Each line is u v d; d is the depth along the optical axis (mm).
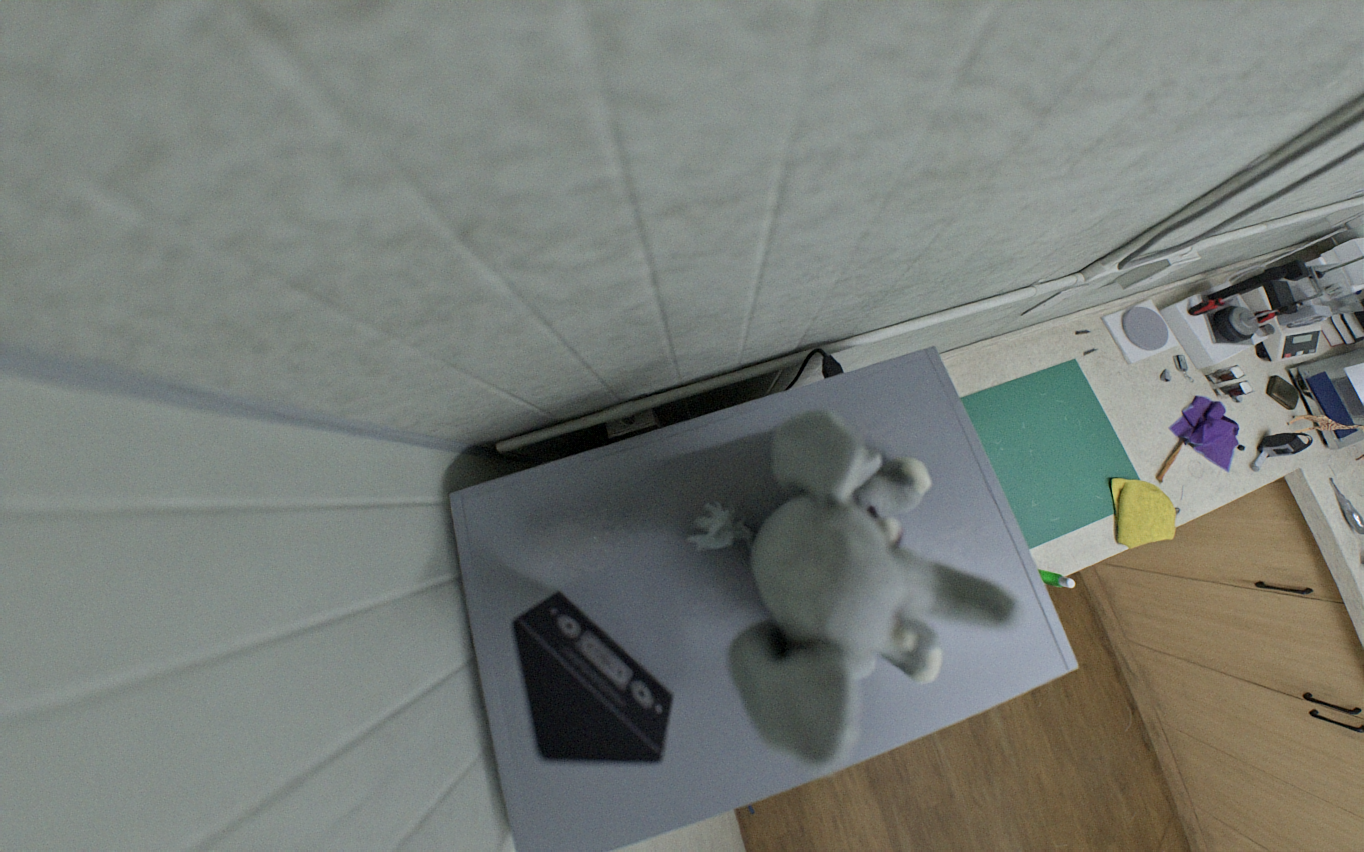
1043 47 158
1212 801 1273
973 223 304
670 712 294
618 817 300
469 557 348
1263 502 978
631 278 239
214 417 210
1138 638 1453
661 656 329
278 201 125
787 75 141
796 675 158
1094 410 899
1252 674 1085
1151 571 1342
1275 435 863
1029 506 845
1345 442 855
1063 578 742
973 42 148
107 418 162
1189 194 377
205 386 200
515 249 185
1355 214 674
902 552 201
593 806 302
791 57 135
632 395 472
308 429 268
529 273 205
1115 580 1495
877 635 164
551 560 347
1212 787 1267
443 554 368
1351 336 905
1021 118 199
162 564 168
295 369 215
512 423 433
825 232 255
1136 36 163
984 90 174
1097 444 879
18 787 102
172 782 146
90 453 153
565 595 341
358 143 117
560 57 113
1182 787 1387
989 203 280
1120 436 887
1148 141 255
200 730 162
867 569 166
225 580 193
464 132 125
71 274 117
